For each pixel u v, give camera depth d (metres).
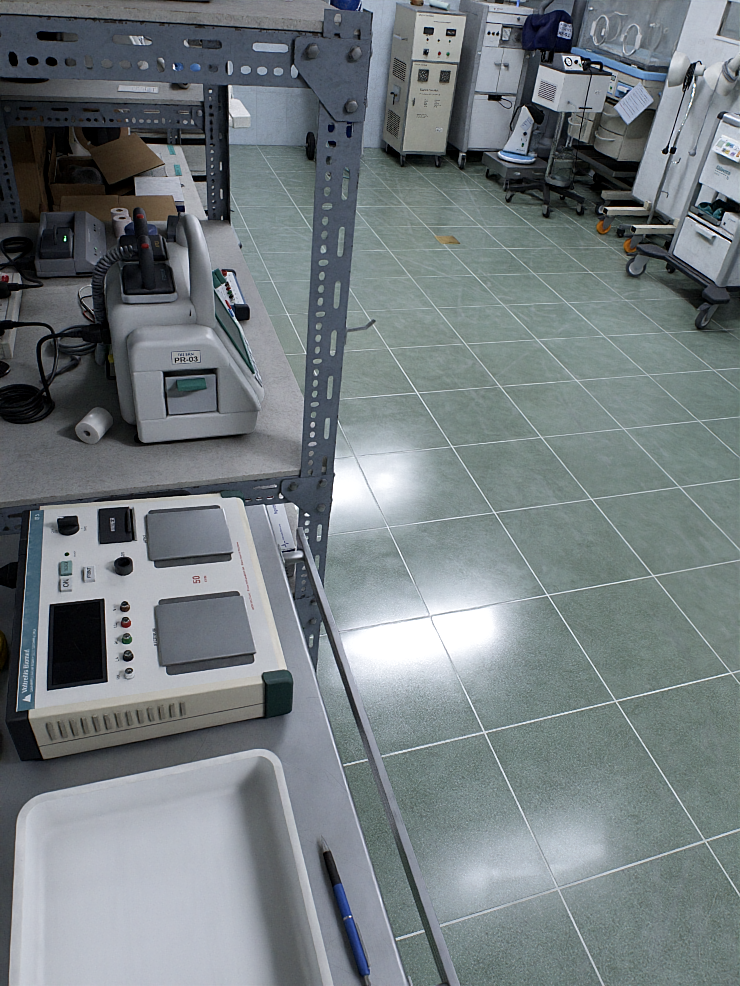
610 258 4.693
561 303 4.038
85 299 1.601
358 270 4.111
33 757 0.753
